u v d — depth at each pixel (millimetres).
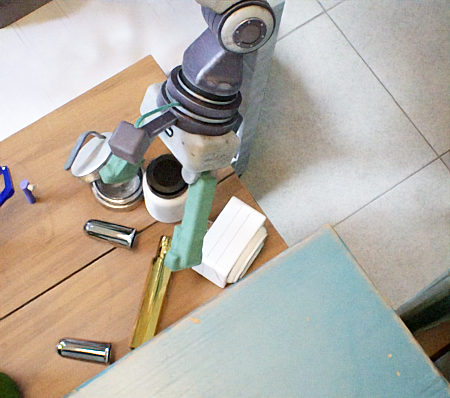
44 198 917
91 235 868
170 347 365
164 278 875
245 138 1517
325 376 365
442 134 1800
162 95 702
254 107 1386
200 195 725
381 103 1813
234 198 850
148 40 1047
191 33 1052
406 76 1832
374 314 373
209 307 371
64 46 1039
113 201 887
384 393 364
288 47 1837
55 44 1039
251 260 882
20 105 1016
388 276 1712
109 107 948
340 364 367
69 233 908
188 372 363
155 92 726
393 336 371
